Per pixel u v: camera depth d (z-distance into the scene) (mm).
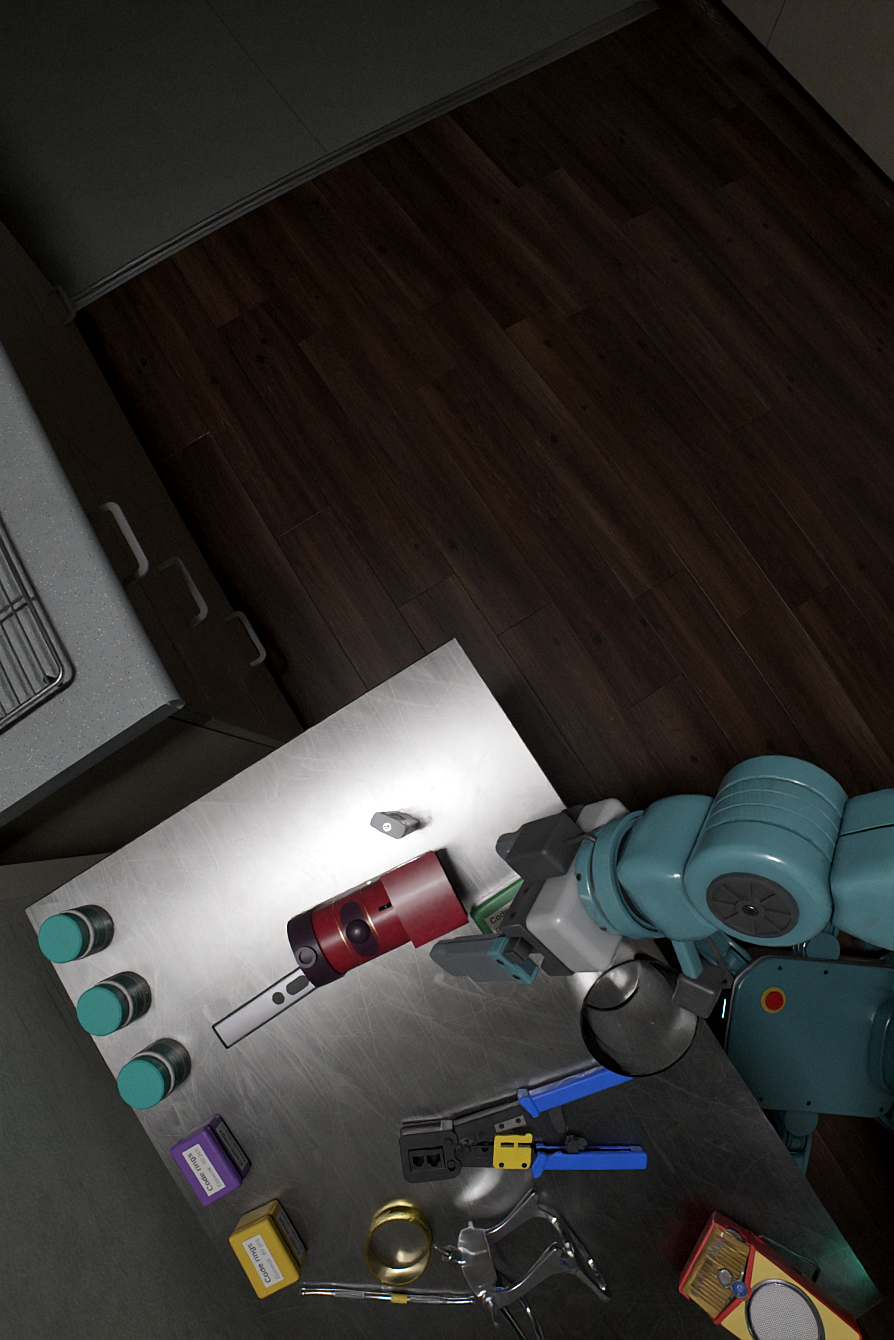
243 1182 608
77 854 1010
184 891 656
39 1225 483
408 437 1654
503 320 1701
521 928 381
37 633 662
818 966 1177
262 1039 631
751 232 1732
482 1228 595
